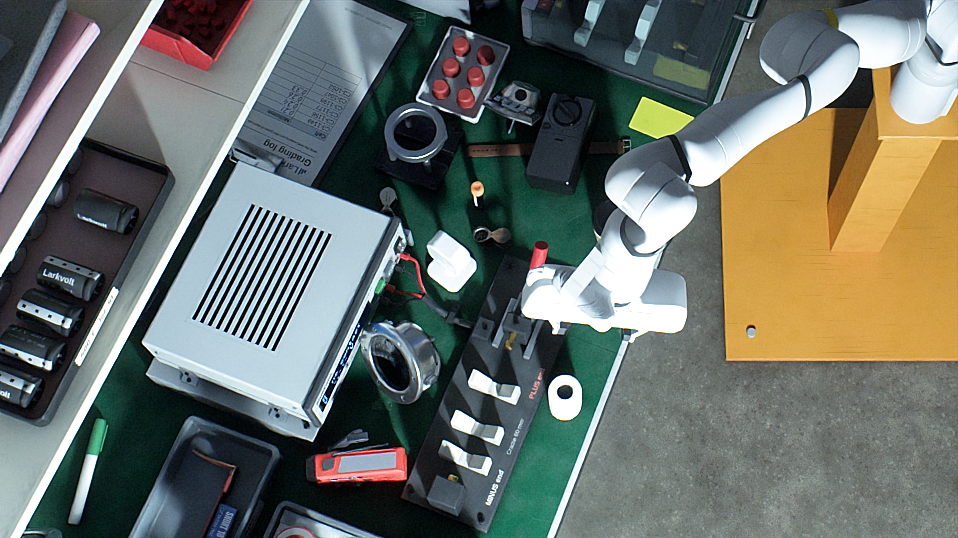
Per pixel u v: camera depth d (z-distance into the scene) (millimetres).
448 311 2087
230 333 1903
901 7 2004
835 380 2869
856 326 2908
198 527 1931
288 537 1783
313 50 2263
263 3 1786
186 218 1663
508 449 1990
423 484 1964
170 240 1643
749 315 2909
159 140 1698
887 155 2530
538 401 2022
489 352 2050
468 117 2214
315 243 1977
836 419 2834
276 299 1927
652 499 2750
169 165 1684
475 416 2009
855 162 2715
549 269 1763
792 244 2981
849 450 2807
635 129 2229
